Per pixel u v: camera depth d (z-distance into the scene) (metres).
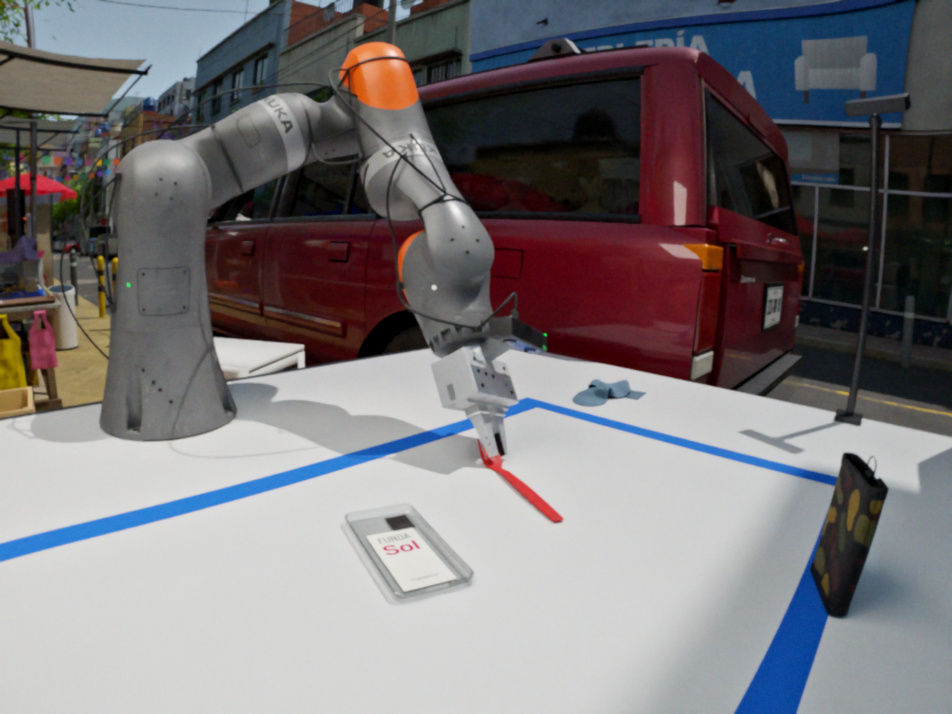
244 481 0.627
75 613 0.342
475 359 0.718
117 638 0.327
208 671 0.316
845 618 0.374
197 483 0.606
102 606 0.358
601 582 0.463
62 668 0.289
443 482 0.666
